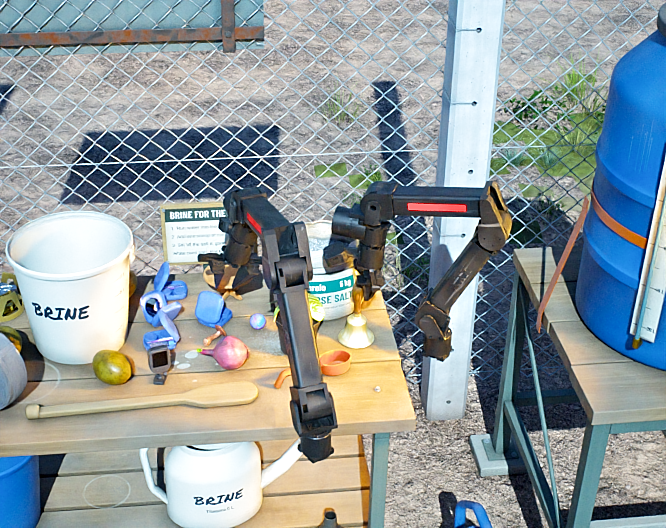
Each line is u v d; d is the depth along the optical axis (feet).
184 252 8.627
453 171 9.288
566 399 9.997
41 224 7.844
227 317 8.181
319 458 6.913
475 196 7.101
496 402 11.048
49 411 7.192
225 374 7.668
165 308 7.975
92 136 16.136
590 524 8.530
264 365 7.765
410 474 10.130
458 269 7.406
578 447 10.487
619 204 7.489
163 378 7.574
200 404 7.326
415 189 7.293
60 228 7.932
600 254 7.795
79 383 7.549
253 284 8.654
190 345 7.950
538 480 9.012
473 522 9.621
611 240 7.662
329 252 7.601
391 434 10.604
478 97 8.940
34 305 7.458
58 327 7.506
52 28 8.679
